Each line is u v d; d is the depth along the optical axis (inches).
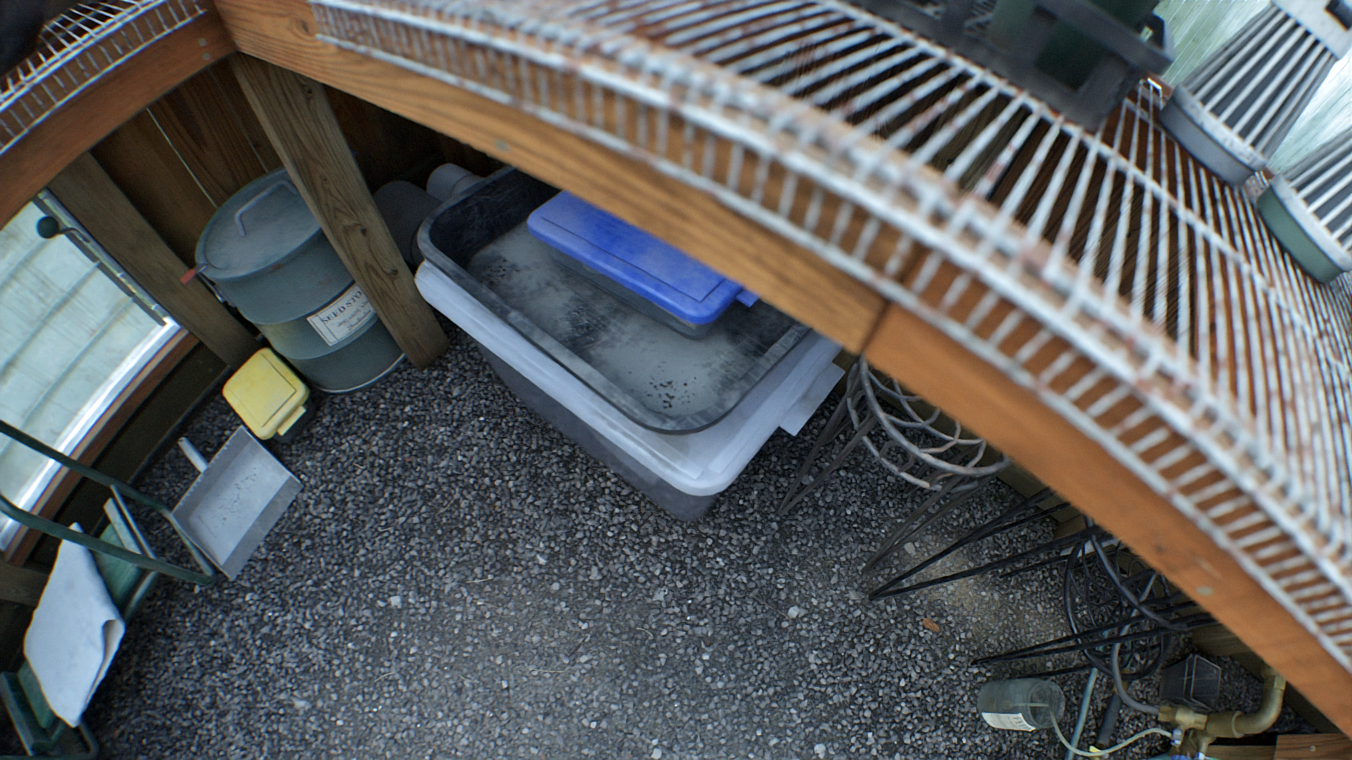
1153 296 24.51
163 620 23.46
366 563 29.90
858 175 6.25
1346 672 7.73
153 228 18.57
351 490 31.30
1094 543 16.86
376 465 32.24
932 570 38.96
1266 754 27.56
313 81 15.04
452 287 23.98
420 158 39.11
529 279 24.97
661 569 34.69
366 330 30.27
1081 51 8.45
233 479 28.52
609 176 8.82
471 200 22.64
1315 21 6.15
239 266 20.31
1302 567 6.86
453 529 32.28
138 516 25.11
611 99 7.19
